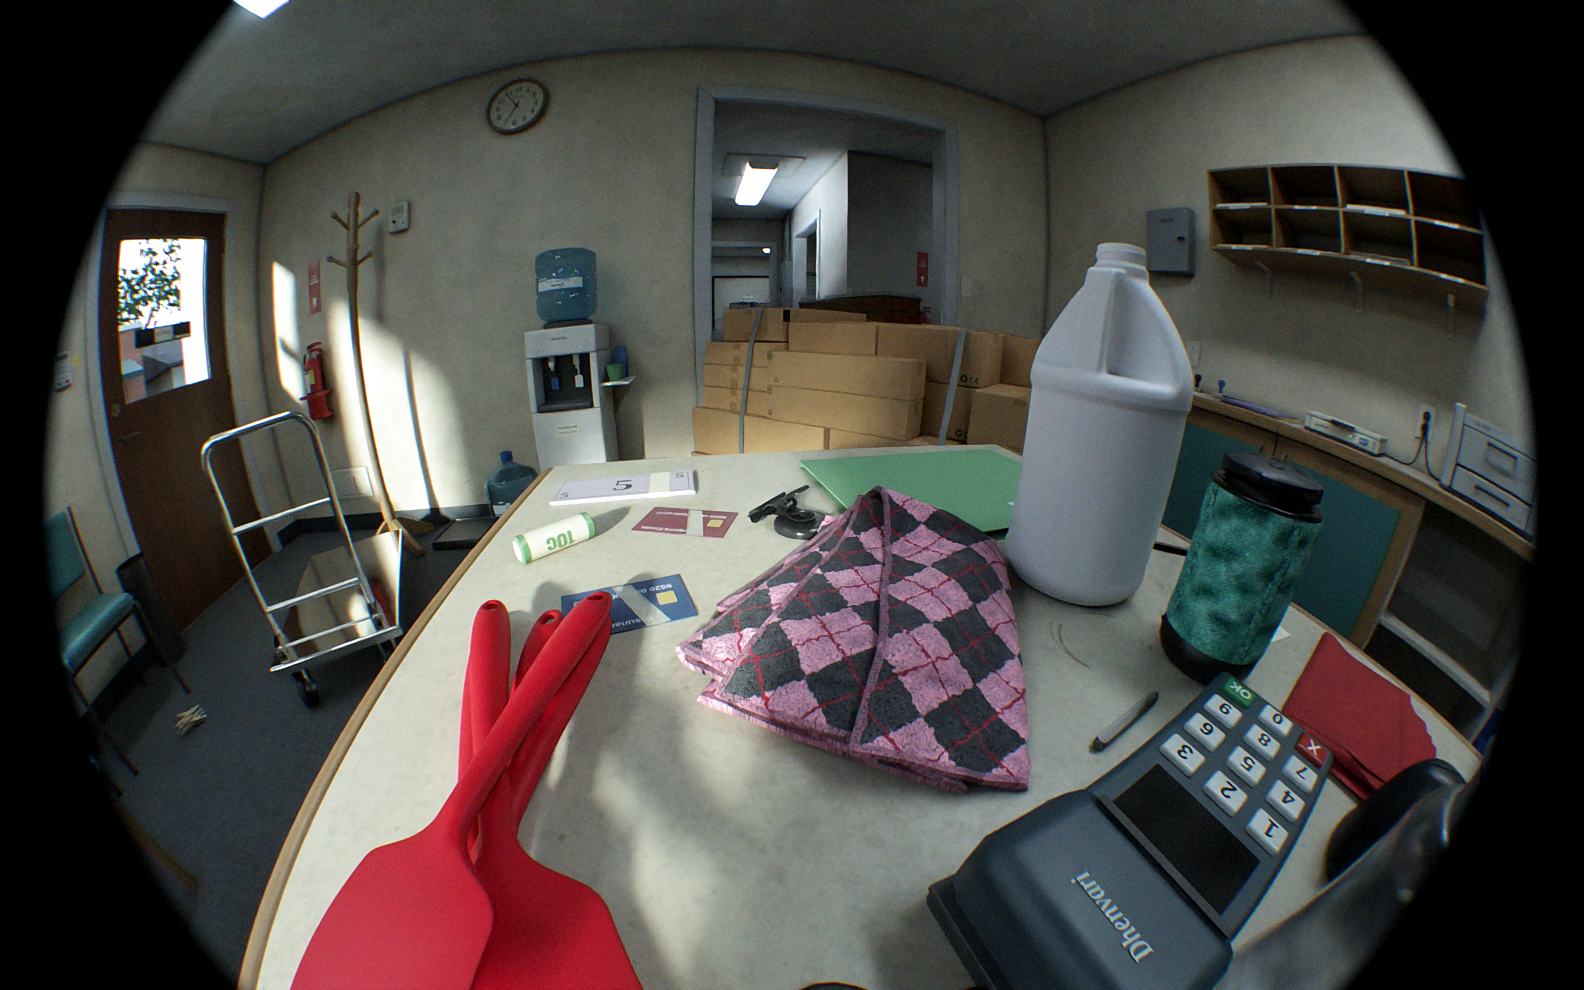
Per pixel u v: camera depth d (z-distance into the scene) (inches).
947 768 5.84
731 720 7.64
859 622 8.61
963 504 16.65
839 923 4.08
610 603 9.79
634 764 6.51
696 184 67.99
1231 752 4.11
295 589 50.38
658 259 72.60
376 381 66.33
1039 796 5.64
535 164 59.94
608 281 72.11
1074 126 64.60
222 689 24.90
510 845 3.79
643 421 83.20
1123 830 3.14
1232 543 6.32
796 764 6.72
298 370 58.87
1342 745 3.52
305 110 29.21
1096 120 58.35
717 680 8.21
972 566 10.03
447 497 78.96
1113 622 9.81
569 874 4.41
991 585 9.77
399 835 4.05
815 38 54.78
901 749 5.97
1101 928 2.16
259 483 55.80
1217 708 4.96
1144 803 3.94
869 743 6.07
